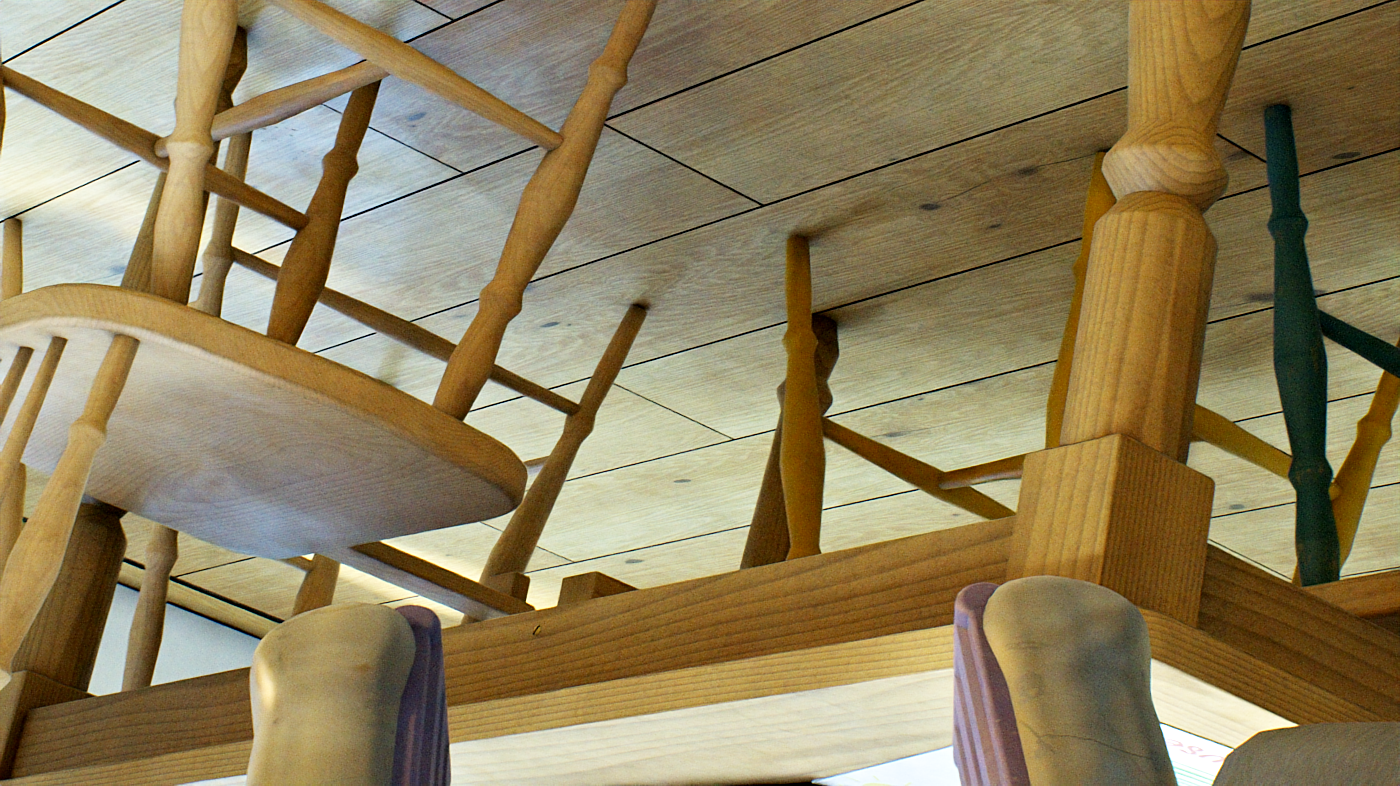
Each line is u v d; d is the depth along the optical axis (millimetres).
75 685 2752
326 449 2564
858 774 1901
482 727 2016
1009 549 1819
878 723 1804
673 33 2837
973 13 2696
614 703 1915
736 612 1996
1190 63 1879
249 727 2413
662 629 2050
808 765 1910
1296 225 2677
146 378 2506
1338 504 2990
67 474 2335
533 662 2150
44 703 2727
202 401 2529
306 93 2661
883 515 3826
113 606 4699
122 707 2585
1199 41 1883
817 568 1949
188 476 2699
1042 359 3316
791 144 2987
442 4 2877
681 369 3542
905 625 1864
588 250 3301
